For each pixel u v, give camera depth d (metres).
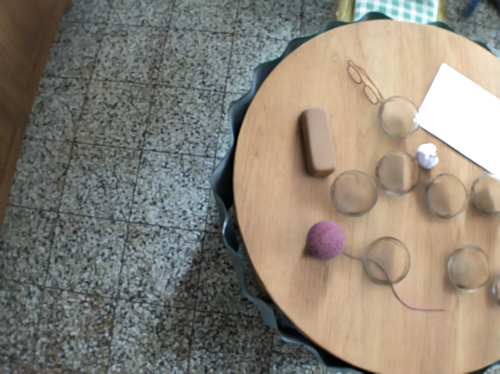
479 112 1.045
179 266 1.662
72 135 1.781
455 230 0.965
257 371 1.572
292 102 1.029
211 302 1.632
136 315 1.605
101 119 1.806
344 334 0.895
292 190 0.972
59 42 1.899
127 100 1.834
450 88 1.058
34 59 1.654
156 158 1.771
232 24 1.958
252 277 1.665
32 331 1.564
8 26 1.405
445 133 1.023
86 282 1.627
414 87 1.058
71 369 1.536
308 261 0.932
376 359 0.883
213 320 1.615
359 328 0.899
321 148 0.953
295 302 0.908
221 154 1.788
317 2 2.015
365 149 1.006
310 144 0.955
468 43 1.106
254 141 0.998
